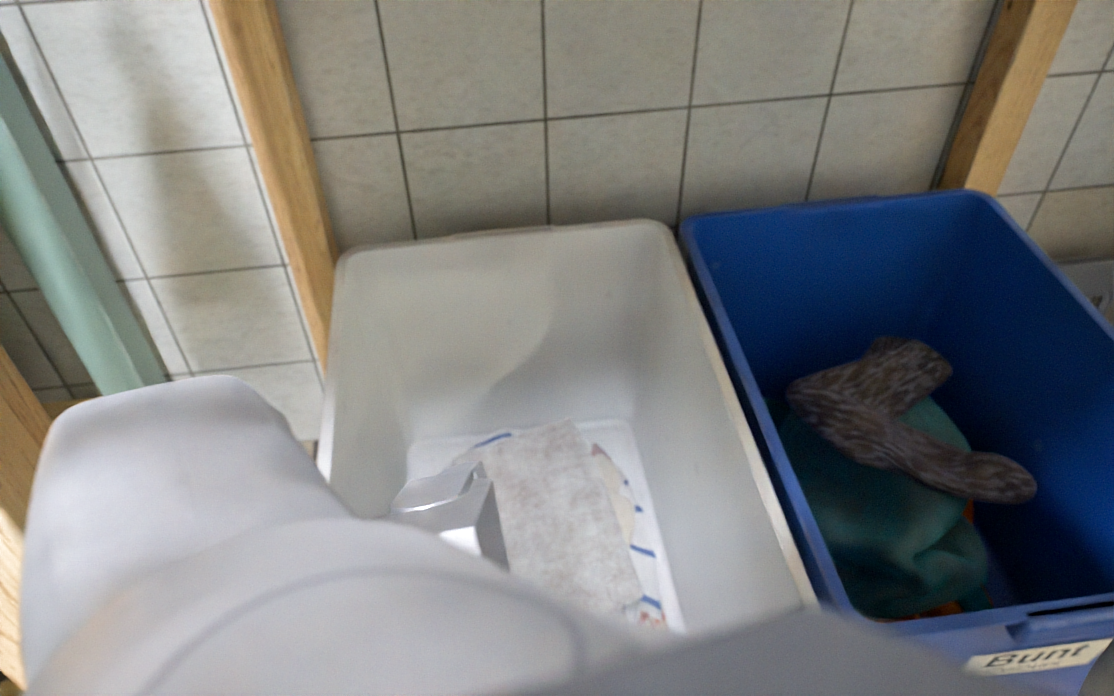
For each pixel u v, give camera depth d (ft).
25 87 2.442
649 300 2.851
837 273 2.931
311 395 3.486
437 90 2.611
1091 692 1.245
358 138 2.692
